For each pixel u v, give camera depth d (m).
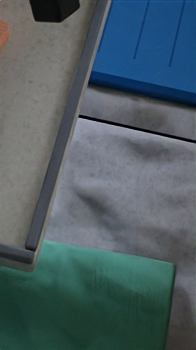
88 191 0.980
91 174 0.992
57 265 0.894
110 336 0.877
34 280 0.884
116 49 1.075
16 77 0.724
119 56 1.070
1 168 0.680
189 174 0.991
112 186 0.984
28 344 0.879
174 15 1.103
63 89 0.718
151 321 0.876
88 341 0.878
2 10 0.760
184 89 1.046
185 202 0.973
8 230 0.653
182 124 1.030
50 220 0.960
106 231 0.955
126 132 1.028
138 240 0.949
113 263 0.906
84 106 1.044
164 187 0.983
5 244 0.640
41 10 0.510
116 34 1.087
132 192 0.980
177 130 1.030
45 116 0.704
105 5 0.754
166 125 1.032
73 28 0.750
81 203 0.972
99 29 0.743
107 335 0.878
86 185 0.984
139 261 0.914
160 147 1.010
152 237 0.952
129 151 1.007
